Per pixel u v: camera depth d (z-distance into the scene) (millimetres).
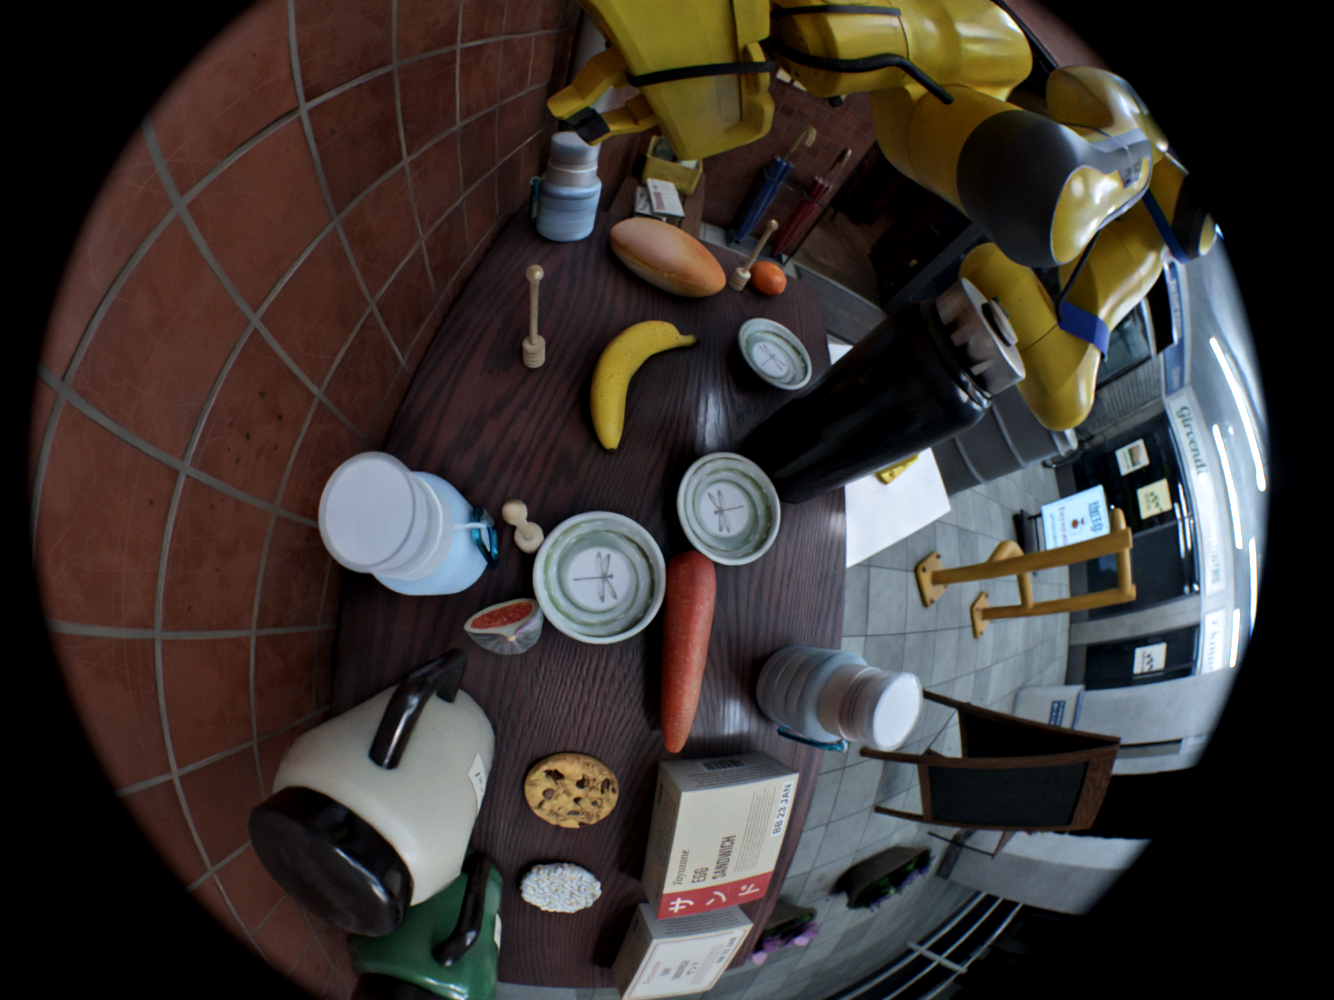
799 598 301
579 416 301
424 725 131
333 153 78
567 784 194
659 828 187
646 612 246
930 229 1538
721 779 196
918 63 54
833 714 180
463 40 89
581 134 142
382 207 141
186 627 52
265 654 109
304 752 66
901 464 474
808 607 301
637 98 132
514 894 147
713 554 269
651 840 192
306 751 67
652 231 331
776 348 380
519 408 289
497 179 274
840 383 211
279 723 105
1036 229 70
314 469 162
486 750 170
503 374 295
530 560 255
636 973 90
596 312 341
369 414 218
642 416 316
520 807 187
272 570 125
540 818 187
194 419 62
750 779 195
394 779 81
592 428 301
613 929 146
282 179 59
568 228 344
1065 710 885
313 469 161
